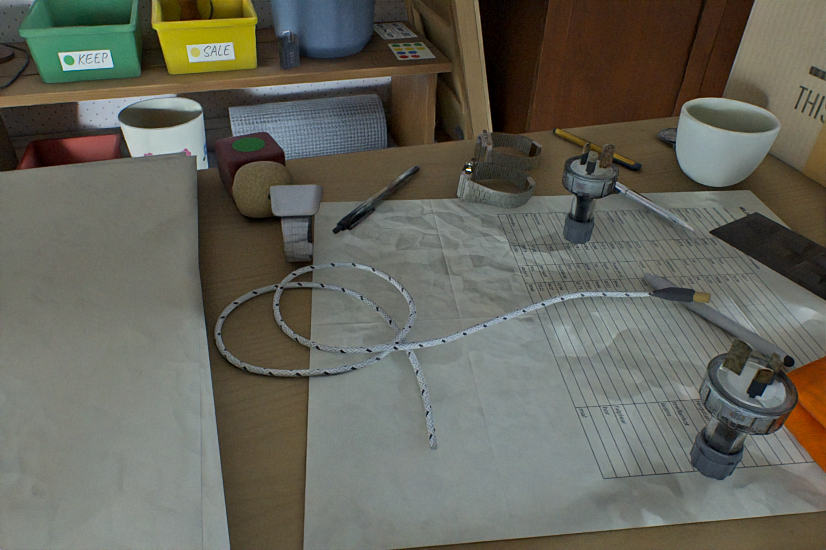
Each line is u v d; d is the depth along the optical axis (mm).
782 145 645
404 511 317
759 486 335
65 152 2033
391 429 358
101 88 1627
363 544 302
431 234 519
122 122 1888
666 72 1998
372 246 502
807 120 614
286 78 1753
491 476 335
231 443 347
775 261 497
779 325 441
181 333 383
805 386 363
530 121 1943
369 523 311
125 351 370
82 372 355
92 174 536
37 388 345
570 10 1764
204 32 1677
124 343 375
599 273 483
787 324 443
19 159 2097
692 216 556
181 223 480
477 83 1818
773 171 632
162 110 1995
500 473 337
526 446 351
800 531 316
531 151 633
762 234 528
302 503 319
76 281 420
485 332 425
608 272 485
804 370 377
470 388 384
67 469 305
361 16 1830
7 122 2037
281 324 420
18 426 324
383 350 398
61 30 1564
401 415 366
